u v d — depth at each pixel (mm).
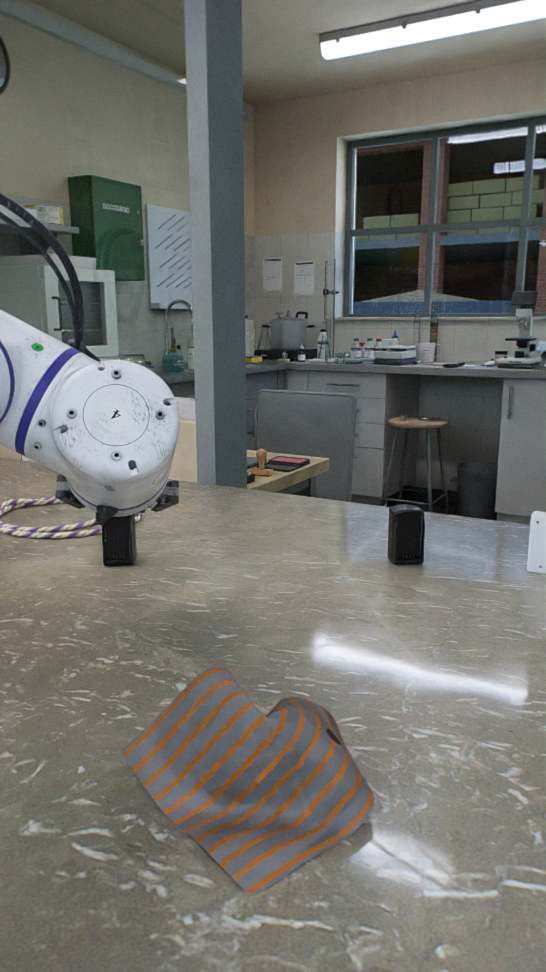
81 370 584
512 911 447
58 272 556
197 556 1095
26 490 1509
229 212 1593
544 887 466
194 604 914
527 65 4019
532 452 3824
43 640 815
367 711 668
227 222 1591
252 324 4667
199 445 1663
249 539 1177
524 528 1235
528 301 3829
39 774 579
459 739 624
